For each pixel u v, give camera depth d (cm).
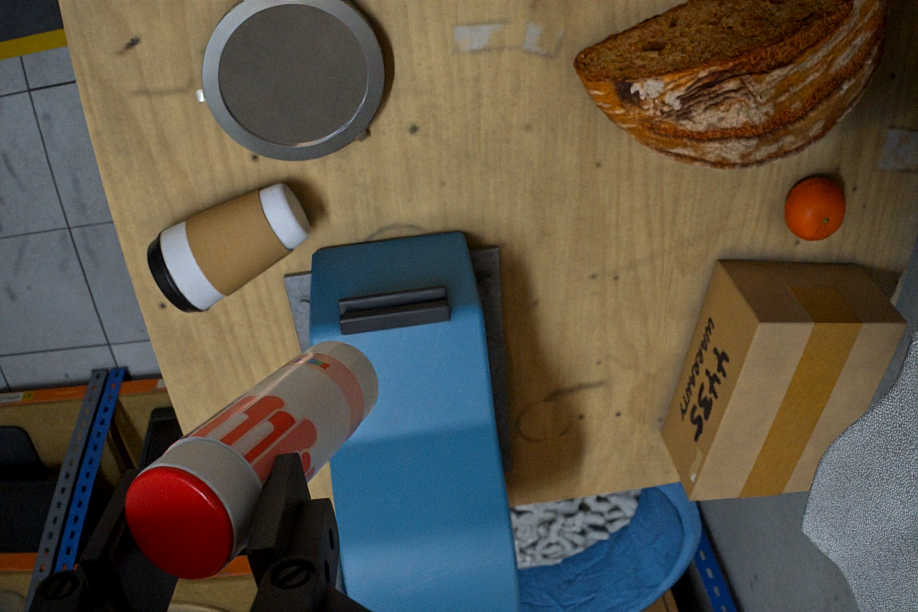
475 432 53.6
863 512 26.2
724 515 126.7
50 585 15.6
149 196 55.5
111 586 16.2
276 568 15.7
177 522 17.0
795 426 66.0
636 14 52.5
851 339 60.8
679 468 72.1
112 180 54.3
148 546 17.3
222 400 67.4
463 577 51.2
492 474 52.6
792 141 49.2
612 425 75.5
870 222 65.6
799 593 99.9
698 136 49.0
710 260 65.6
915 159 62.3
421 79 53.4
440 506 51.7
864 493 25.8
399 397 53.0
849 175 62.4
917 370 21.9
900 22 54.6
